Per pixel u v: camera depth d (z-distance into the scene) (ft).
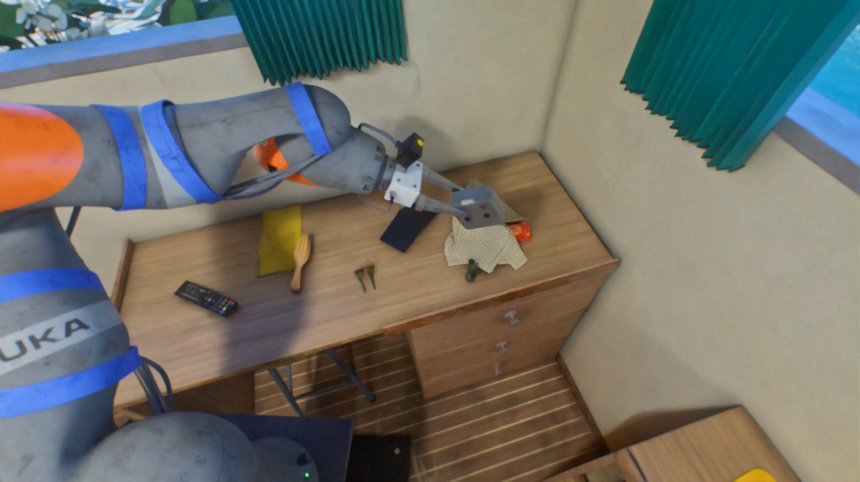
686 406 2.913
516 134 3.854
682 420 3.000
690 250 2.489
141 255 3.422
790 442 2.148
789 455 2.175
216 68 2.577
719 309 2.386
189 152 1.537
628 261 3.146
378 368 5.246
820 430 1.967
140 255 3.422
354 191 2.080
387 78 2.987
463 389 5.038
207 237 3.520
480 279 3.145
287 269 3.262
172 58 2.446
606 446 4.386
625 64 2.622
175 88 2.600
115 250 3.530
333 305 3.050
